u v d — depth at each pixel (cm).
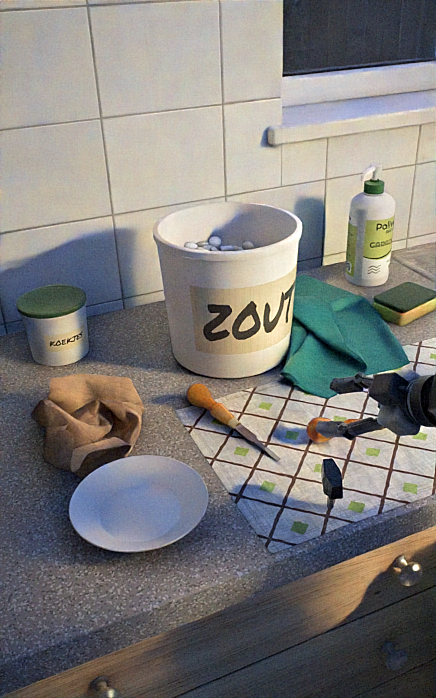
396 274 126.8
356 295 116.6
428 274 125.4
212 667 82.6
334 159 123.7
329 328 103.7
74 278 113.7
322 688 95.9
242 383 96.4
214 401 88.9
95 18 96.6
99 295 117.0
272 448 83.5
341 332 105.0
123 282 117.8
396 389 58.8
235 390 94.9
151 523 72.1
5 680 60.0
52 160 103.3
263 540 70.5
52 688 72.4
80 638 61.5
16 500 76.9
